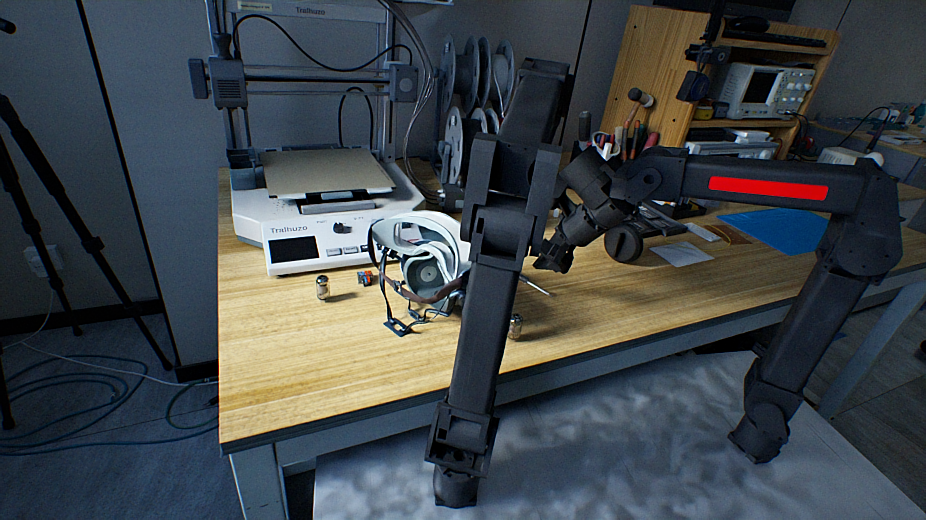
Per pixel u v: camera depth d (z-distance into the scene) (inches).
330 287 31.65
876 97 91.93
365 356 26.30
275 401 22.88
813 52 53.88
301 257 32.11
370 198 38.12
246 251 34.41
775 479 26.56
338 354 26.20
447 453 22.88
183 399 57.61
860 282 21.33
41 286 62.51
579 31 57.95
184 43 42.27
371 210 36.32
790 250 44.56
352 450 25.43
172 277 52.80
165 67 42.60
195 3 41.12
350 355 26.24
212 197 50.18
